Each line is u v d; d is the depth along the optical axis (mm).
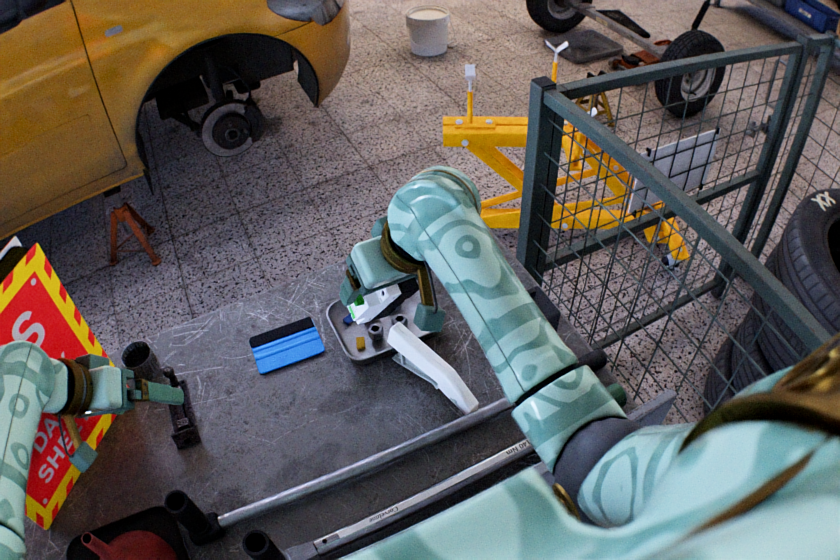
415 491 716
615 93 2959
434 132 2736
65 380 581
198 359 864
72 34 1499
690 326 1924
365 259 631
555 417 455
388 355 855
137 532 657
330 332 887
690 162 1359
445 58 3258
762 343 1355
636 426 433
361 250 633
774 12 3526
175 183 2608
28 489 632
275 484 728
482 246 524
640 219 1425
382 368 840
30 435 490
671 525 118
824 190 1269
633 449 339
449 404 797
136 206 2520
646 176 818
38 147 1673
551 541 142
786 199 2362
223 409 805
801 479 93
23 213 1824
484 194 2418
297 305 925
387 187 2477
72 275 2251
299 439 771
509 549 143
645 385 1785
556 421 454
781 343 1267
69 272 2265
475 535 146
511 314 498
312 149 2698
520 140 1897
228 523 675
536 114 1015
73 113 1664
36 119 1601
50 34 1458
